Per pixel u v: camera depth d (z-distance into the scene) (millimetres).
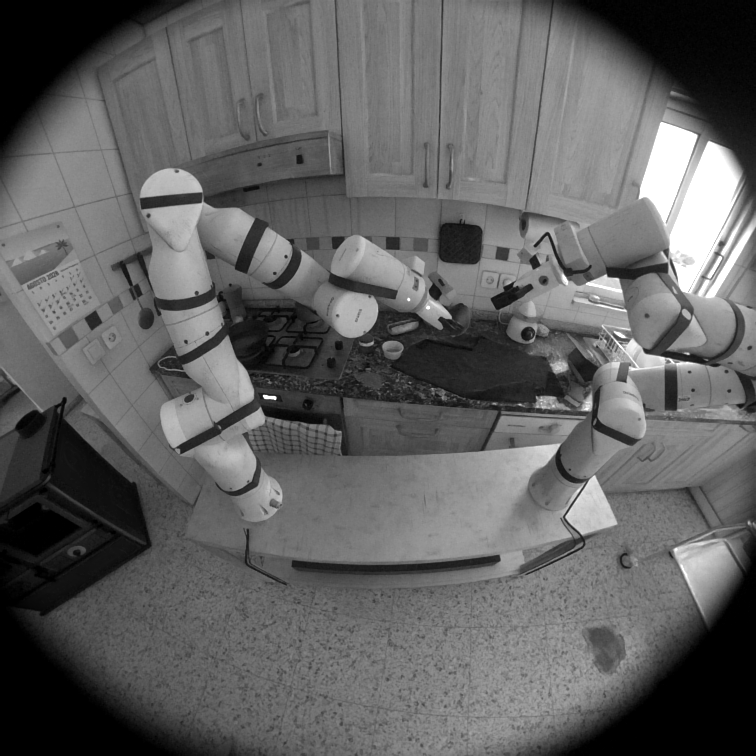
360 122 627
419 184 732
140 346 1065
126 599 953
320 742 596
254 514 667
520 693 679
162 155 719
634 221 283
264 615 1013
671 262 301
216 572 1160
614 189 576
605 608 865
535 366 1026
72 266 666
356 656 880
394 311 1396
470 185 701
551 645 805
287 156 608
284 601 1078
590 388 914
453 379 985
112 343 896
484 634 907
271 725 634
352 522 682
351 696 742
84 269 719
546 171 610
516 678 730
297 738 603
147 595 996
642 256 306
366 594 1115
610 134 479
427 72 500
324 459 843
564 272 391
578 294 1175
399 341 1189
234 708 668
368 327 552
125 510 1204
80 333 747
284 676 798
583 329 1219
